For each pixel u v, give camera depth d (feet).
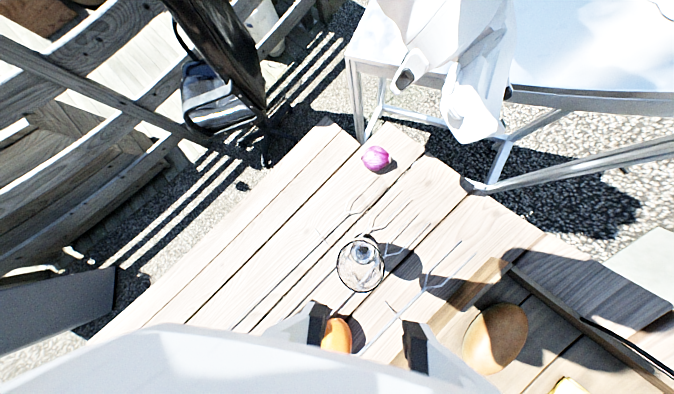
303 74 4.992
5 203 3.794
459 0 0.525
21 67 2.897
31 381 0.164
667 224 2.932
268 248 1.495
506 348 0.934
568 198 3.164
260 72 3.053
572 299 1.060
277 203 2.696
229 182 4.739
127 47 6.743
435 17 0.557
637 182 3.075
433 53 0.635
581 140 3.313
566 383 0.977
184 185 5.028
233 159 4.876
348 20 5.037
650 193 3.026
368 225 1.292
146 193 5.223
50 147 3.732
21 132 3.486
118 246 4.994
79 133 3.972
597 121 3.335
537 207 3.212
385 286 1.248
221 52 1.982
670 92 1.142
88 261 5.056
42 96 3.161
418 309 1.180
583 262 1.083
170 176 5.194
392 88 0.848
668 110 1.222
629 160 1.594
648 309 1.018
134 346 0.194
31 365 4.650
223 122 2.971
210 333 0.211
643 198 3.025
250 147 4.843
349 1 5.161
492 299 1.095
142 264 4.722
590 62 1.238
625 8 1.270
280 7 5.700
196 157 5.162
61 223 4.455
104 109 6.302
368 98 4.391
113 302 4.632
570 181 3.210
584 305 1.049
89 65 3.174
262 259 1.485
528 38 1.349
